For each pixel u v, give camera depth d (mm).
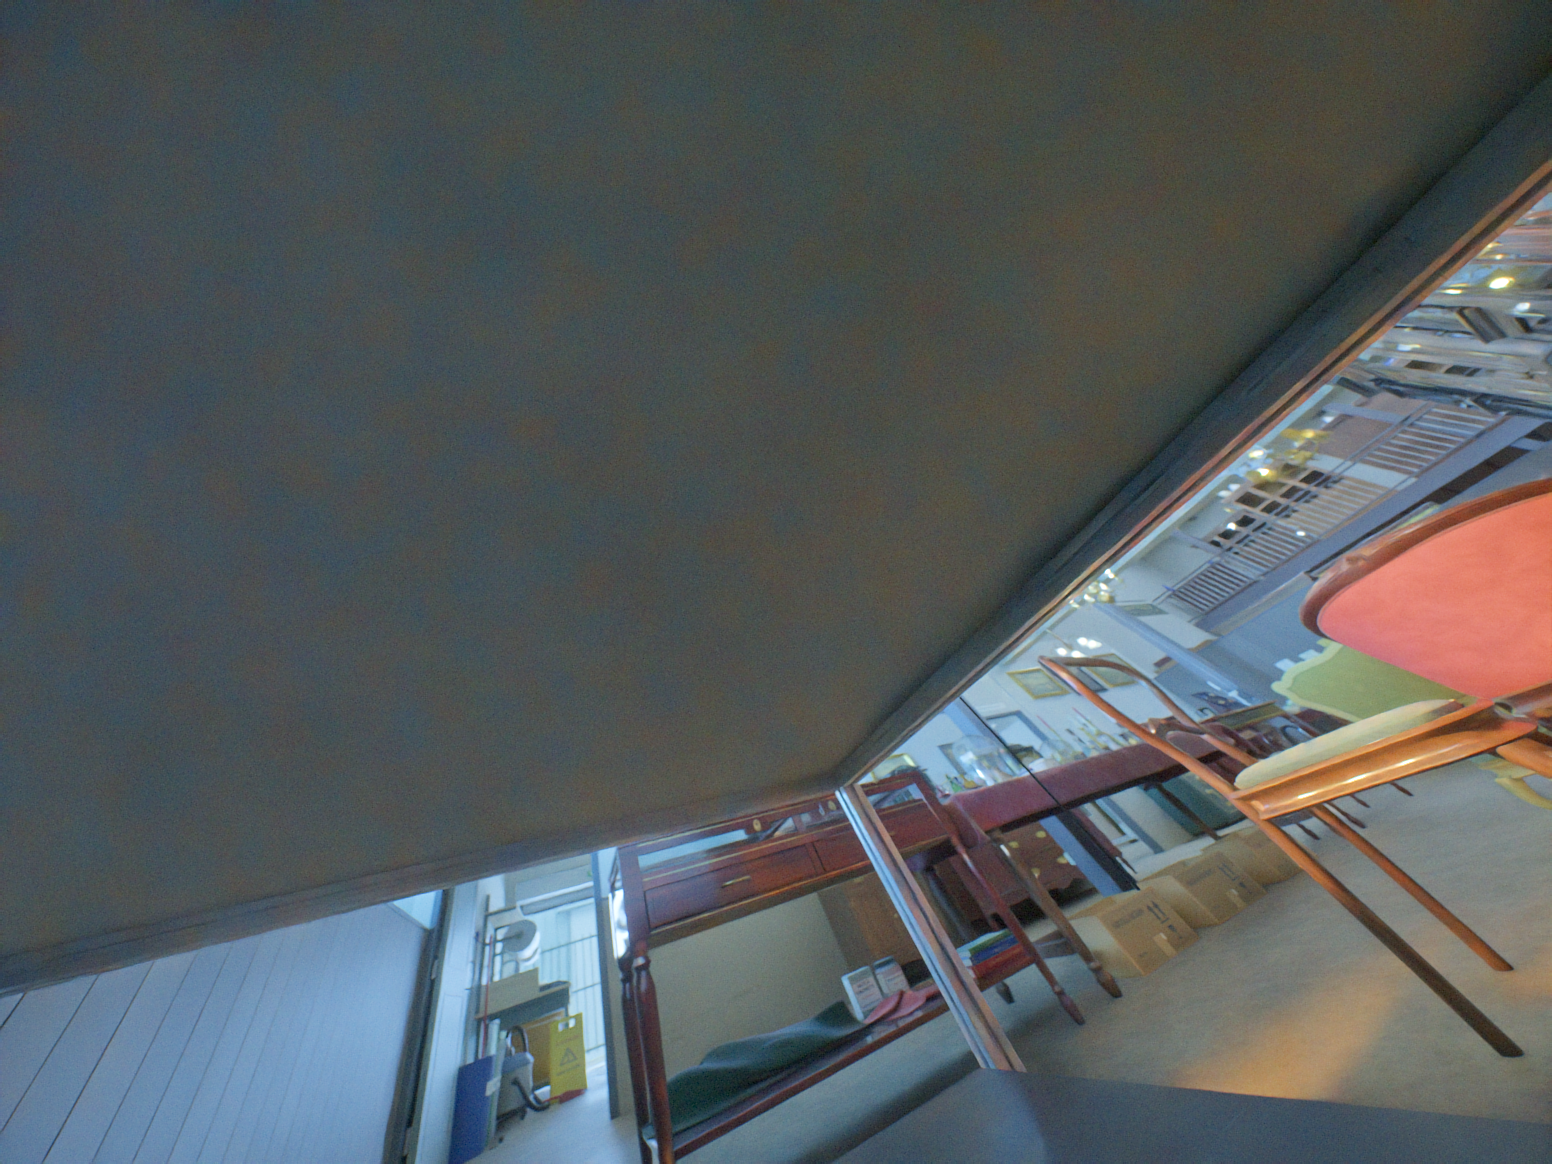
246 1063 1207
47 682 278
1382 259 320
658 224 198
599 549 327
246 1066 1207
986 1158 446
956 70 189
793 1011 2882
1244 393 387
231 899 586
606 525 312
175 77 138
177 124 144
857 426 312
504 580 323
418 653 352
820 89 181
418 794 522
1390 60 235
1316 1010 932
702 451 291
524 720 469
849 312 251
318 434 221
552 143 171
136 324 175
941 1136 515
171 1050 980
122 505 219
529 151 171
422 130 160
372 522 262
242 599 274
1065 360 322
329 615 301
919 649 630
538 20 150
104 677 287
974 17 179
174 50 135
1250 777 908
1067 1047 1195
